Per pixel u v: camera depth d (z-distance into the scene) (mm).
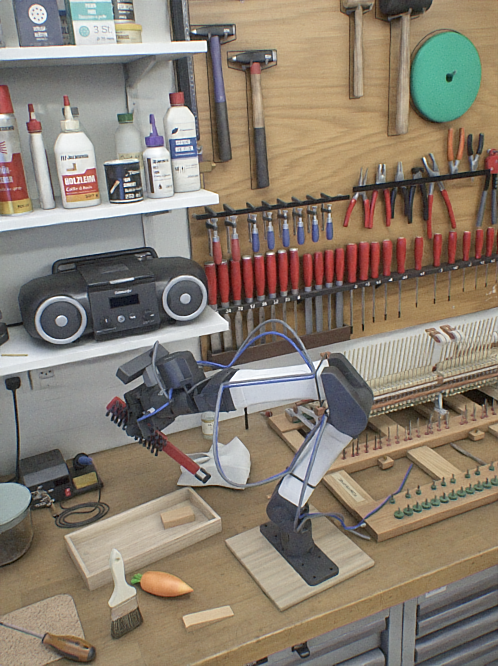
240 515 1400
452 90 1697
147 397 1240
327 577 1185
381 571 1213
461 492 1376
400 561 1235
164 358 1203
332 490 1447
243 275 1640
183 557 1284
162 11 1408
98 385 1638
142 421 1250
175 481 1539
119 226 1526
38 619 1150
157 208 1274
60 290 1302
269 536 1298
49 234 1470
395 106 1684
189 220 1571
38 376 1536
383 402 1603
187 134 1327
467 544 1268
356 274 1810
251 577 1220
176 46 1189
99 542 1338
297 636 1117
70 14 1140
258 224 1642
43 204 1258
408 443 1573
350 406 1059
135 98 1446
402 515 1317
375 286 1844
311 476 1163
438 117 1705
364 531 1325
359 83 1591
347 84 1612
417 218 1828
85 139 1222
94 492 1517
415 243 1824
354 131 1662
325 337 1782
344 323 1826
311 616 1121
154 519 1400
